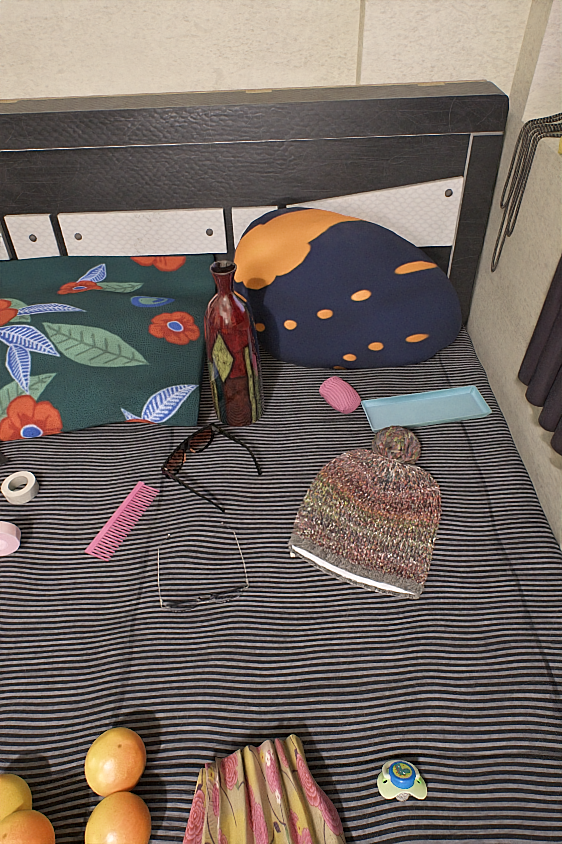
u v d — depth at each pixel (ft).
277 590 2.848
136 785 2.246
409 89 3.933
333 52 4.227
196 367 3.818
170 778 2.260
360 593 2.819
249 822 2.032
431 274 3.766
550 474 3.645
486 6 3.777
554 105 3.888
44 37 4.163
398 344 3.843
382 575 2.795
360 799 2.184
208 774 2.114
